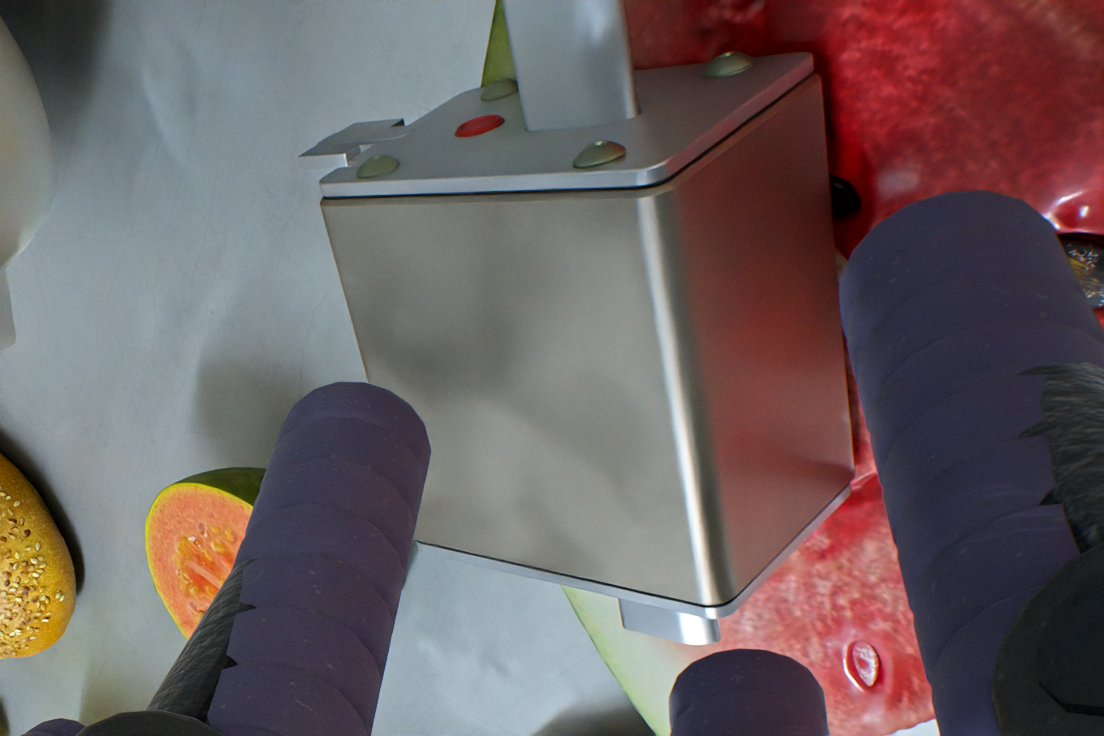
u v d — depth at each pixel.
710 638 0.167
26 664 0.467
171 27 0.239
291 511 0.109
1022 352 0.082
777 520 0.147
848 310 0.100
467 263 0.144
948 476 0.078
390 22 0.204
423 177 0.143
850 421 0.156
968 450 0.079
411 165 0.148
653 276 0.128
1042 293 0.087
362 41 0.210
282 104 0.230
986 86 0.128
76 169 0.283
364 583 0.104
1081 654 0.062
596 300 0.134
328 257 0.243
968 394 0.081
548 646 0.260
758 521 0.145
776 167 0.133
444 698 0.295
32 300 0.326
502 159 0.139
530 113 0.143
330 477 0.111
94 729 0.091
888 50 0.132
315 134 0.228
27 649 0.395
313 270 0.247
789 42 0.138
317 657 0.097
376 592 0.105
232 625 0.101
